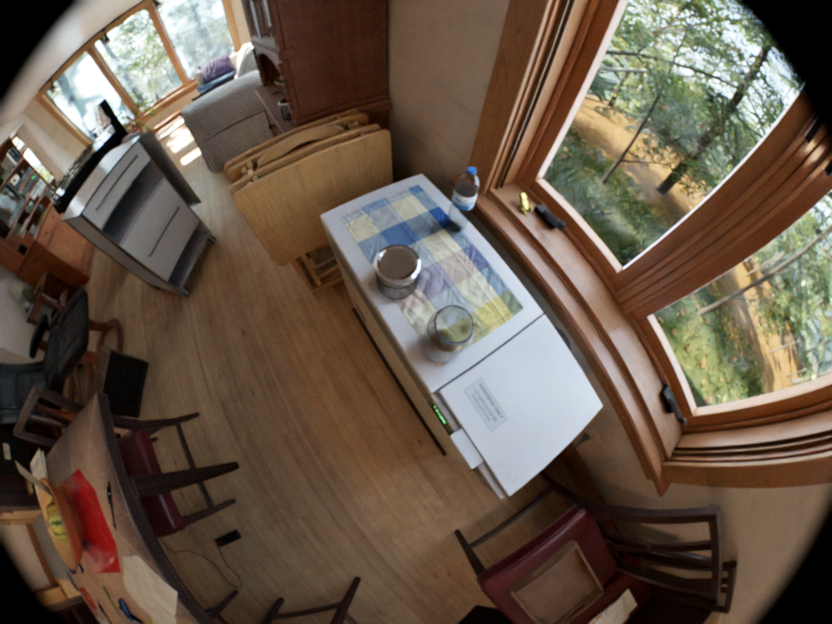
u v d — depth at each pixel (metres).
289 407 1.055
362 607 0.727
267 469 0.951
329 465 0.983
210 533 0.786
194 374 1.066
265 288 1.241
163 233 0.874
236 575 0.715
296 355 1.135
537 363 0.494
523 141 0.538
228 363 1.100
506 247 0.741
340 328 1.187
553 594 0.434
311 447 1.004
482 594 0.766
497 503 0.945
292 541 0.839
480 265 0.562
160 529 0.433
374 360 1.146
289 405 1.058
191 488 0.861
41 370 0.530
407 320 0.513
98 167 0.485
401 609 0.733
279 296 1.228
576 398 0.471
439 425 0.642
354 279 0.620
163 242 0.908
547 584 0.453
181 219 0.987
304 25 0.372
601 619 0.342
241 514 0.856
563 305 0.594
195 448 0.939
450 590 0.781
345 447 1.014
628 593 0.375
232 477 0.917
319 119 0.649
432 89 0.588
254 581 0.719
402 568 0.826
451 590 0.781
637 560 0.447
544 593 0.440
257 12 0.353
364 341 1.172
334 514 0.907
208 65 1.493
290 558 0.803
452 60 0.453
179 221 0.978
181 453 0.917
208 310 1.186
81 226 0.470
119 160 0.471
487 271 0.558
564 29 0.216
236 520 0.840
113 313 1.136
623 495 0.668
